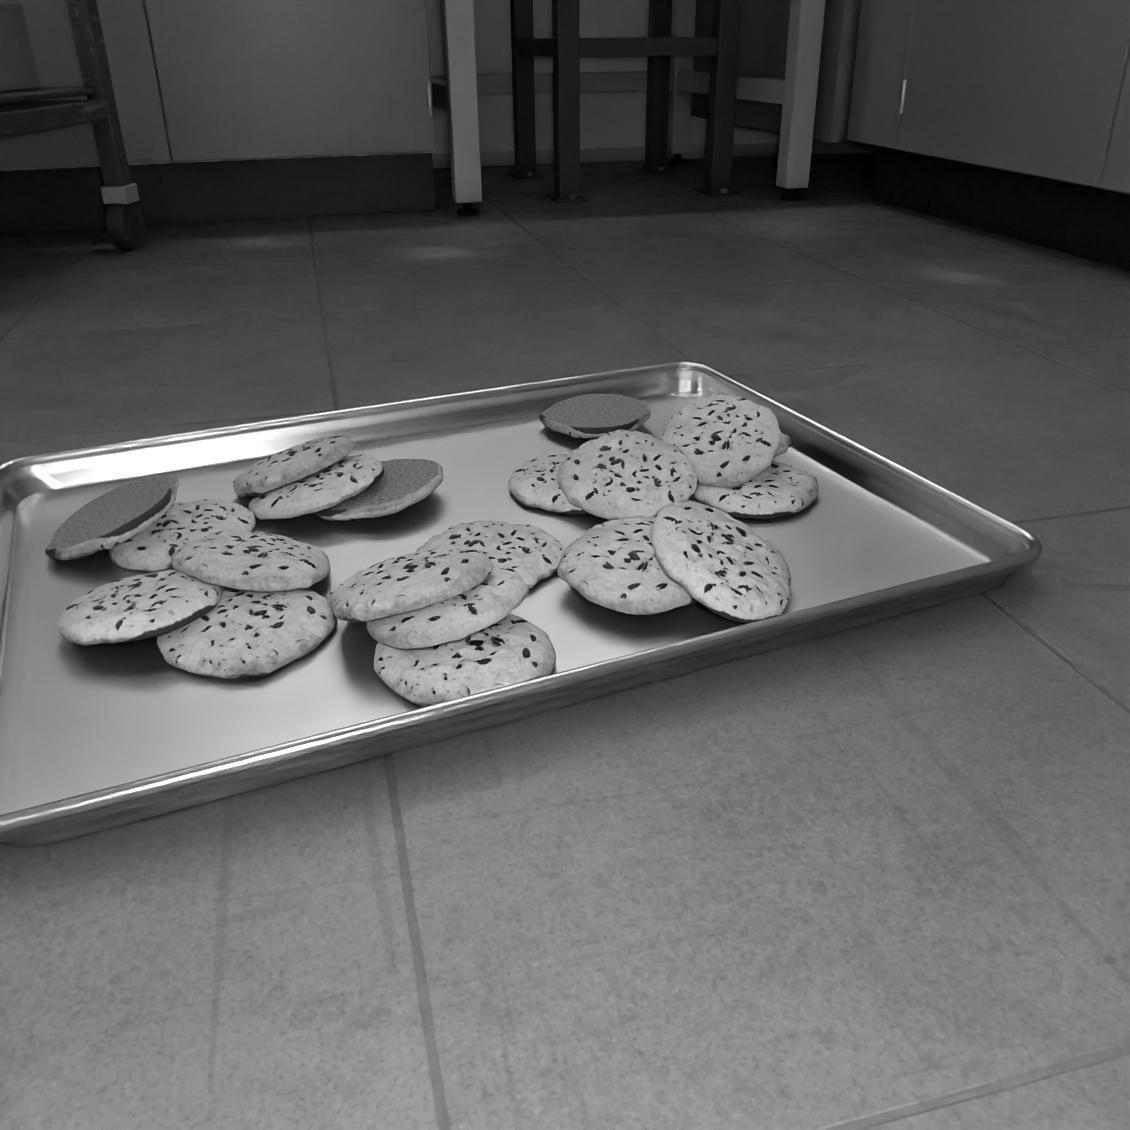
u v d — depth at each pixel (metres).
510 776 0.414
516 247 1.444
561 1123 0.281
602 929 0.343
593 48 1.742
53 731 0.442
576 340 1.002
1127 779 0.409
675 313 1.096
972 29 1.410
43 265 1.369
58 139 1.507
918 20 1.527
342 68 1.559
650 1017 0.312
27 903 0.354
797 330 1.030
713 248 1.426
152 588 0.513
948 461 0.714
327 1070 0.296
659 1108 0.285
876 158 2.448
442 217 1.690
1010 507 0.644
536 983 0.324
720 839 0.381
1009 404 0.822
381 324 1.065
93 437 0.771
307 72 1.550
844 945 0.336
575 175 1.828
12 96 1.183
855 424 0.782
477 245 1.460
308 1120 0.283
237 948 0.337
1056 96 1.270
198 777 0.380
